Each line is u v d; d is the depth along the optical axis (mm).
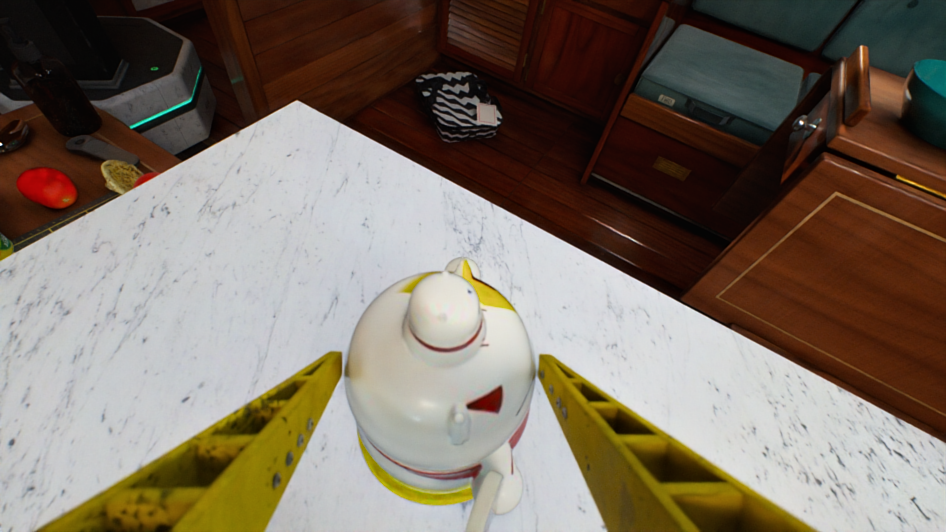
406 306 120
